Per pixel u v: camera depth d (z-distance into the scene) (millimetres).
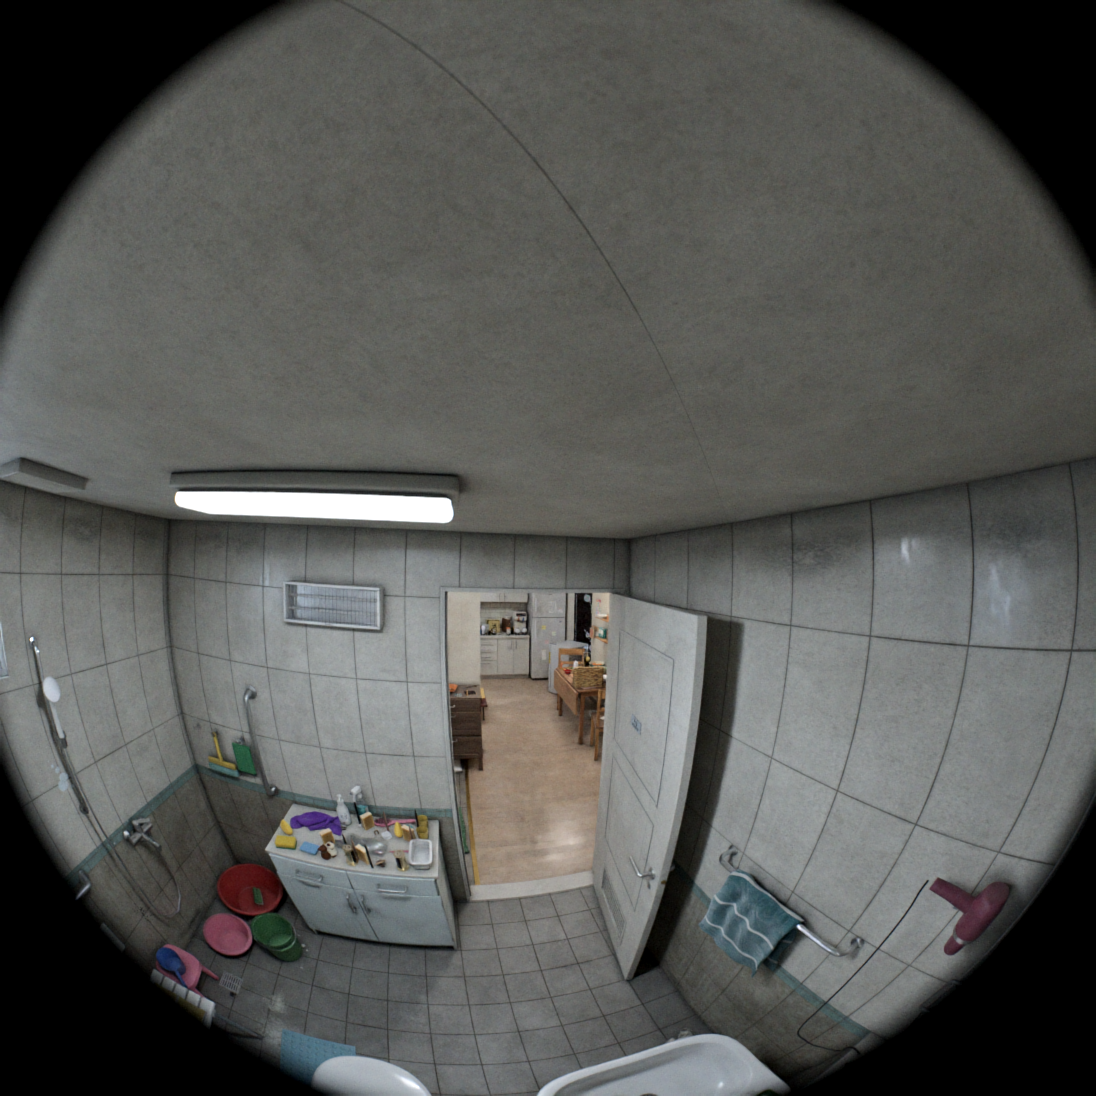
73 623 364
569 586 1673
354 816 1242
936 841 201
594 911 1297
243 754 1092
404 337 189
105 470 280
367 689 1379
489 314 175
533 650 6249
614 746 1512
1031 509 190
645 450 414
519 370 240
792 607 791
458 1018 428
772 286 128
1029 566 193
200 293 92
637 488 624
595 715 3686
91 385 89
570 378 252
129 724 572
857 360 165
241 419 263
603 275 143
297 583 1260
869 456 334
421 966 734
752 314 154
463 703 3061
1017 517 223
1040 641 146
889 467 357
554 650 5599
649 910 795
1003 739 166
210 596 1171
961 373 121
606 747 1642
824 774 570
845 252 88
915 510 459
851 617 607
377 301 151
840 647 624
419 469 512
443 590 1510
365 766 1326
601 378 250
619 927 1004
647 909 811
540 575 1640
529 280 148
